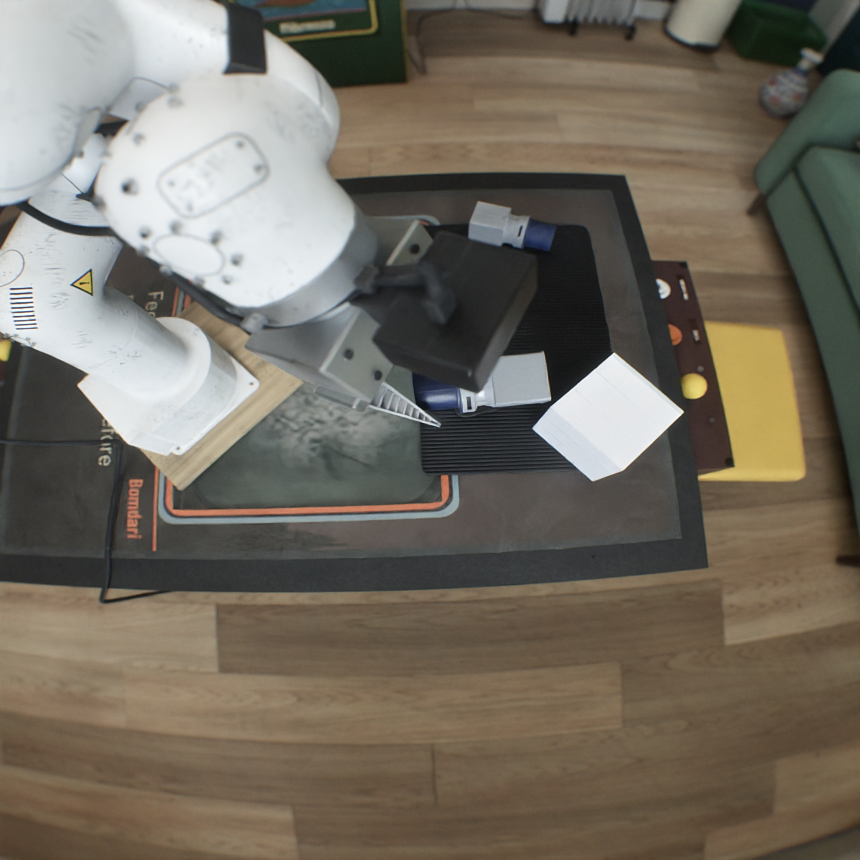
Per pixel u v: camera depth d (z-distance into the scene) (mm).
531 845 948
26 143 116
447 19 1618
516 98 1480
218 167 138
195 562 505
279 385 536
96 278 308
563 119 1453
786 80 1326
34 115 112
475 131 1436
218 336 552
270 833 956
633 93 1497
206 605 1096
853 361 978
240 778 992
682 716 1021
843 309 988
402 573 502
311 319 225
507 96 1482
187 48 147
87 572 501
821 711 1008
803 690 1024
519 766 1001
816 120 905
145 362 397
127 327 356
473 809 975
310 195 172
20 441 426
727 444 587
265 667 1062
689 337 623
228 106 138
